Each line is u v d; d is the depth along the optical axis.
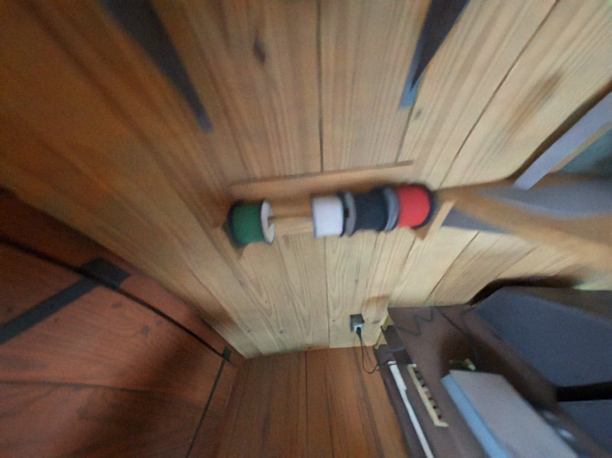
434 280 0.671
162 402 0.594
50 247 0.398
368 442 0.862
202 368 0.746
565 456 0.430
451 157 0.369
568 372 0.526
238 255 0.328
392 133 0.330
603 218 0.269
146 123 0.306
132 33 0.214
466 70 0.291
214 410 0.828
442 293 0.734
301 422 0.914
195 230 0.451
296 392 0.990
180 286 0.600
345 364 1.062
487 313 0.651
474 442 0.488
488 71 0.296
